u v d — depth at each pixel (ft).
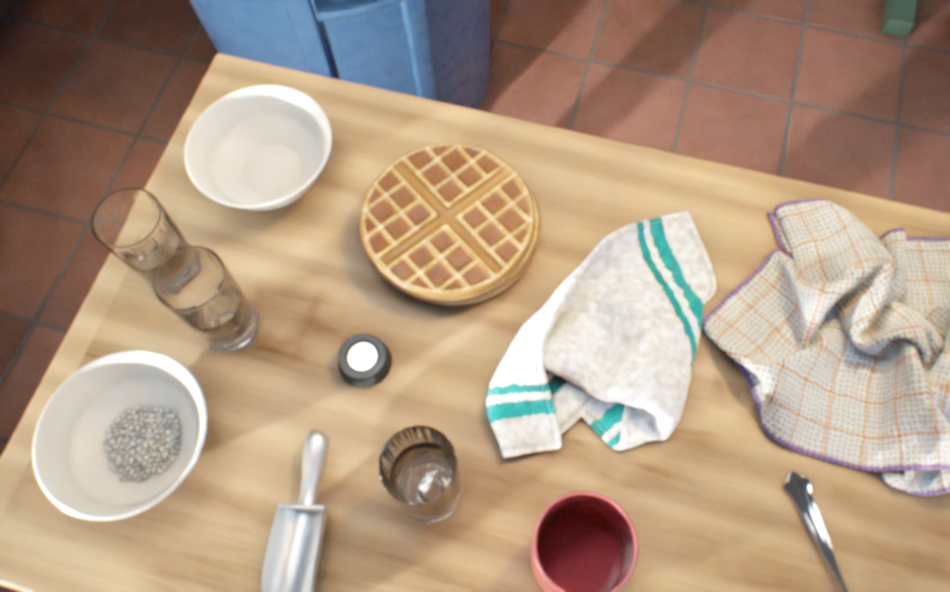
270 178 2.846
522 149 2.901
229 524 2.375
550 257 2.719
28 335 5.466
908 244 2.704
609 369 2.484
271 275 2.710
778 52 6.347
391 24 4.576
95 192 5.927
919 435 2.339
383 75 4.935
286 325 2.634
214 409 2.521
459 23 5.014
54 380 2.570
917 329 2.402
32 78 6.375
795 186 2.816
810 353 2.449
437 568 2.314
